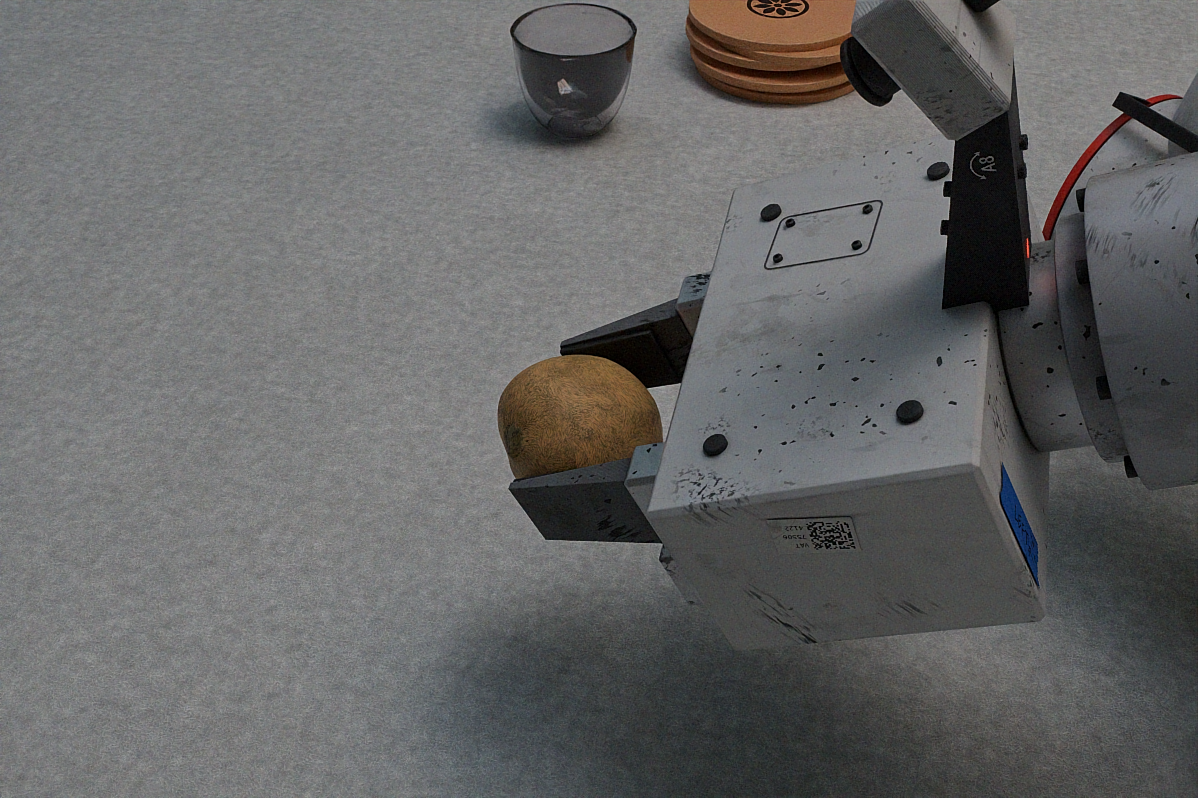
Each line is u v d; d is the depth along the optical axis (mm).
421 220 705
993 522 323
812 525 338
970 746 460
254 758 457
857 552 342
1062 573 519
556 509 410
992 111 304
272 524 540
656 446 385
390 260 678
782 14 807
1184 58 842
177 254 682
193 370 613
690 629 499
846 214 401
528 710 471
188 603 509
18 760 456
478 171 742
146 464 566
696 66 831
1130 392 326
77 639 496
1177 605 507
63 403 596
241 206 716
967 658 488
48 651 491
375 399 597
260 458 569
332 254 682
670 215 709
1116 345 324
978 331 342
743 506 339
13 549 530
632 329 439
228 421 586
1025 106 796
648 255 681
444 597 510
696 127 778
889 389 342
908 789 447
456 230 698
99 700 475
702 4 818
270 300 653
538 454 413
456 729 465
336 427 583
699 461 355
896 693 477
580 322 639
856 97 805
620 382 427
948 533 329
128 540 533
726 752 458
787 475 337
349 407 593
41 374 611
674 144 764
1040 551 351
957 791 447
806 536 341
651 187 729
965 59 298
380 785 449
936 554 336
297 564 523
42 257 681
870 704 473
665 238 692
